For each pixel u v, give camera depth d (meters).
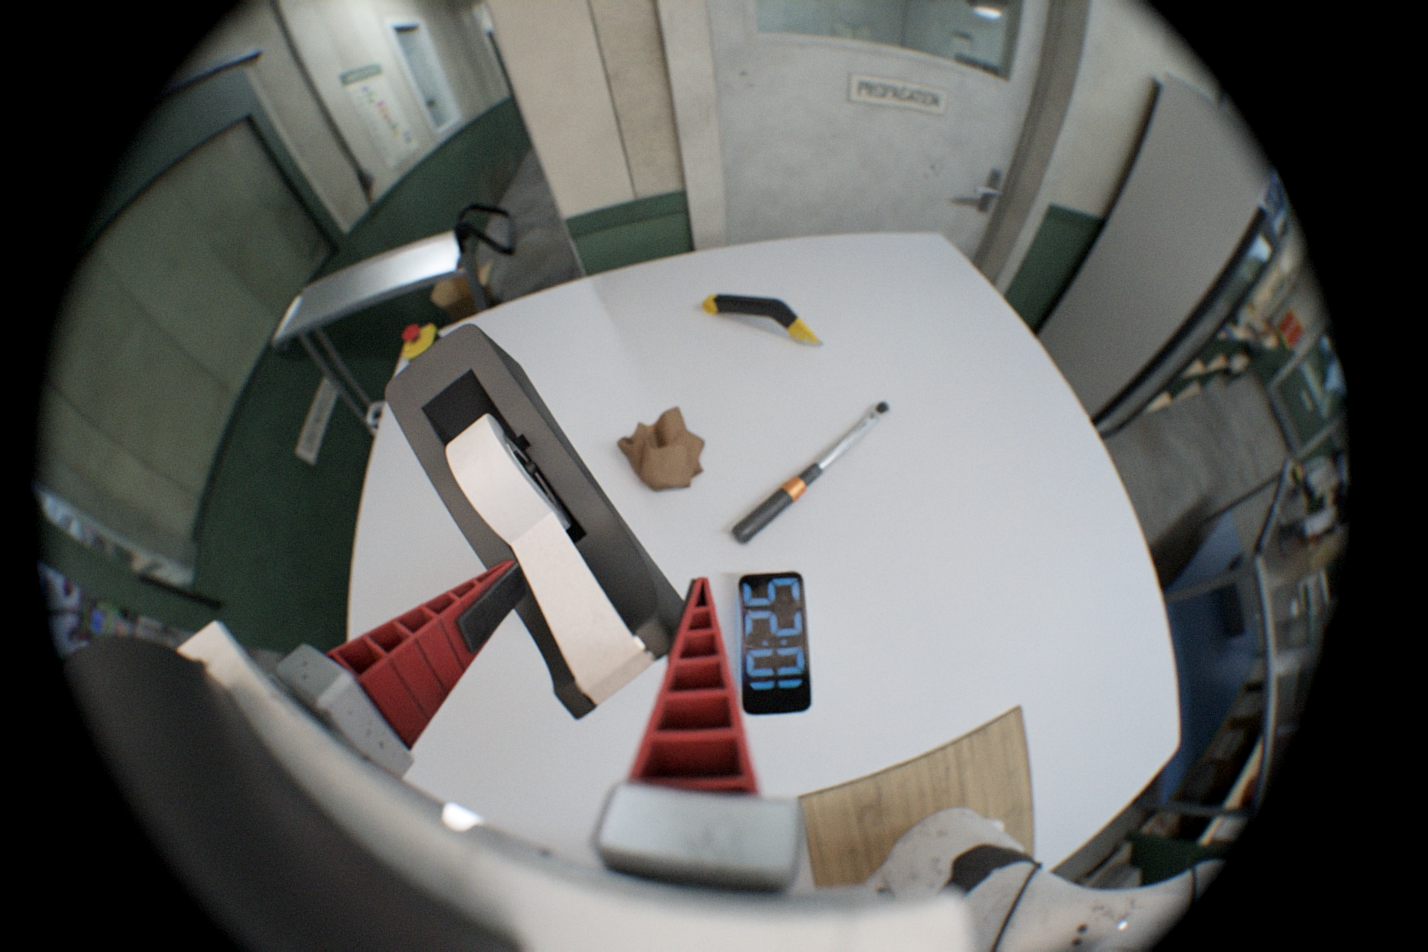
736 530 0.434
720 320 0.628
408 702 0.065
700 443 0.496
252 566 0.678
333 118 0.825
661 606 0.100
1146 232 0.442
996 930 0.078
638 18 0.317
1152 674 0.255
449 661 0.081
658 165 0.593
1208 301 0.306
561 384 0.607
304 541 0.936
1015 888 0.106
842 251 0.696
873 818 0.286
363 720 0.050
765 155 0.676
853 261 0.677
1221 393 1.226
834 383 0.545
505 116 3.376
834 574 0.427
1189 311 0.393
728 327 0.618
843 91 0.521
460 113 2.219
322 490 1.071
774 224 0.855
